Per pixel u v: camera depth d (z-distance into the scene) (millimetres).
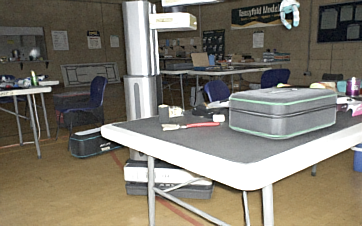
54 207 2054
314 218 1825
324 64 6582
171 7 1944
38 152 3020
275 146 939
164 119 1285
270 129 989
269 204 930
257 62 7005
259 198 2090
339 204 1978
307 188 2216
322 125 1095
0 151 3311
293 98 987
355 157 2481
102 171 2658
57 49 9441
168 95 7167
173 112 1413
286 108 963
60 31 9410
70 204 2089
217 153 891
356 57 6093
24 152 3251
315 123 1067
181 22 1898
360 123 1201
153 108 2080
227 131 1129
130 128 1218
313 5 6528
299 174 2466
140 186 2096
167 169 2027
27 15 8808
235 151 904
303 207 1954
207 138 1047
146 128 1211
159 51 10678
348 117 1292
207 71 4486
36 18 8962
